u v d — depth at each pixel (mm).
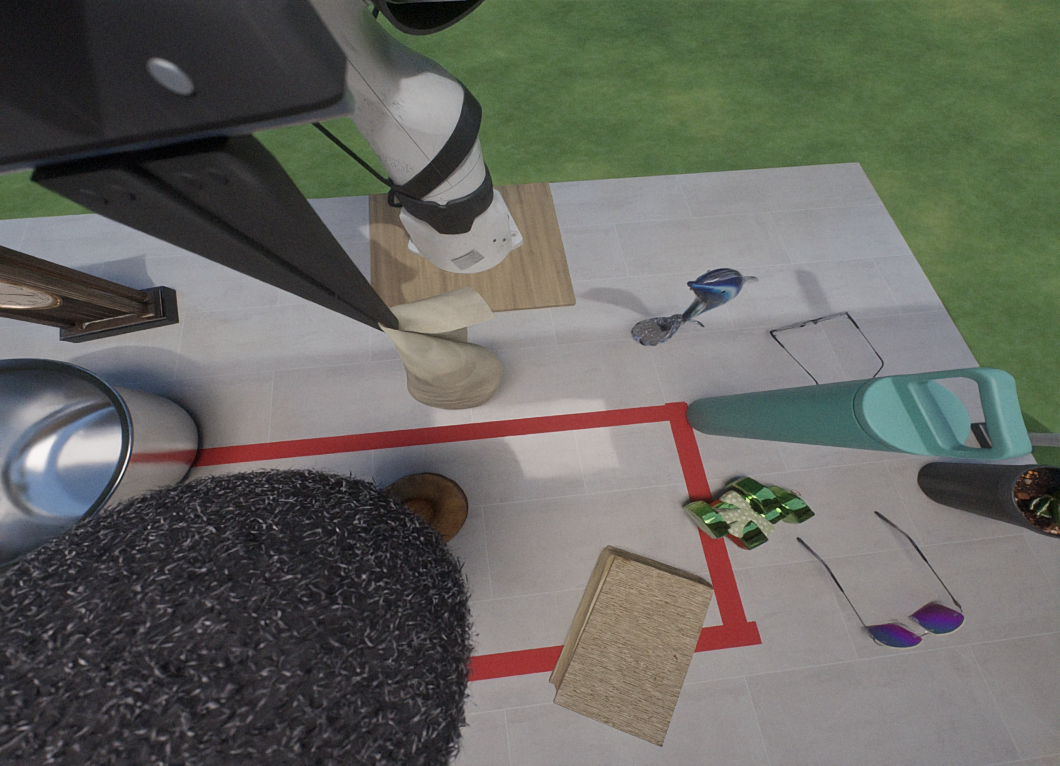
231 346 428
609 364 429
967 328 1280
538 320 446
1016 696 331
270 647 93
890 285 471
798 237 494
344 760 92
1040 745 320
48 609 100
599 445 398
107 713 84
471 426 402
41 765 78
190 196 86
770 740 318
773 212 507
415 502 347
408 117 231
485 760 310
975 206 1459
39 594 105
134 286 451
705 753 314
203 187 84
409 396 412
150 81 58
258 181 85
